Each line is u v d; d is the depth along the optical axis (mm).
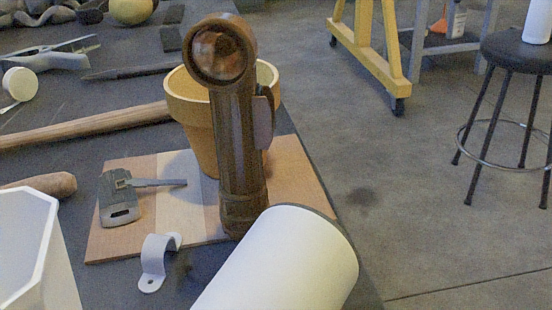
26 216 272
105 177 495
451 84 2783
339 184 1990
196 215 457
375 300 366
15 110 691
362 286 378
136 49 896
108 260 415
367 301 365
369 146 2237
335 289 303
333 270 305
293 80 2945
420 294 1482
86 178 530
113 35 977
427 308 1429
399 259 1607
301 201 468
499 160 2085
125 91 730
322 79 2937
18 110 690
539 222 1730
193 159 544
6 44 960
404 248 1650
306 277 290
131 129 623
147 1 993
